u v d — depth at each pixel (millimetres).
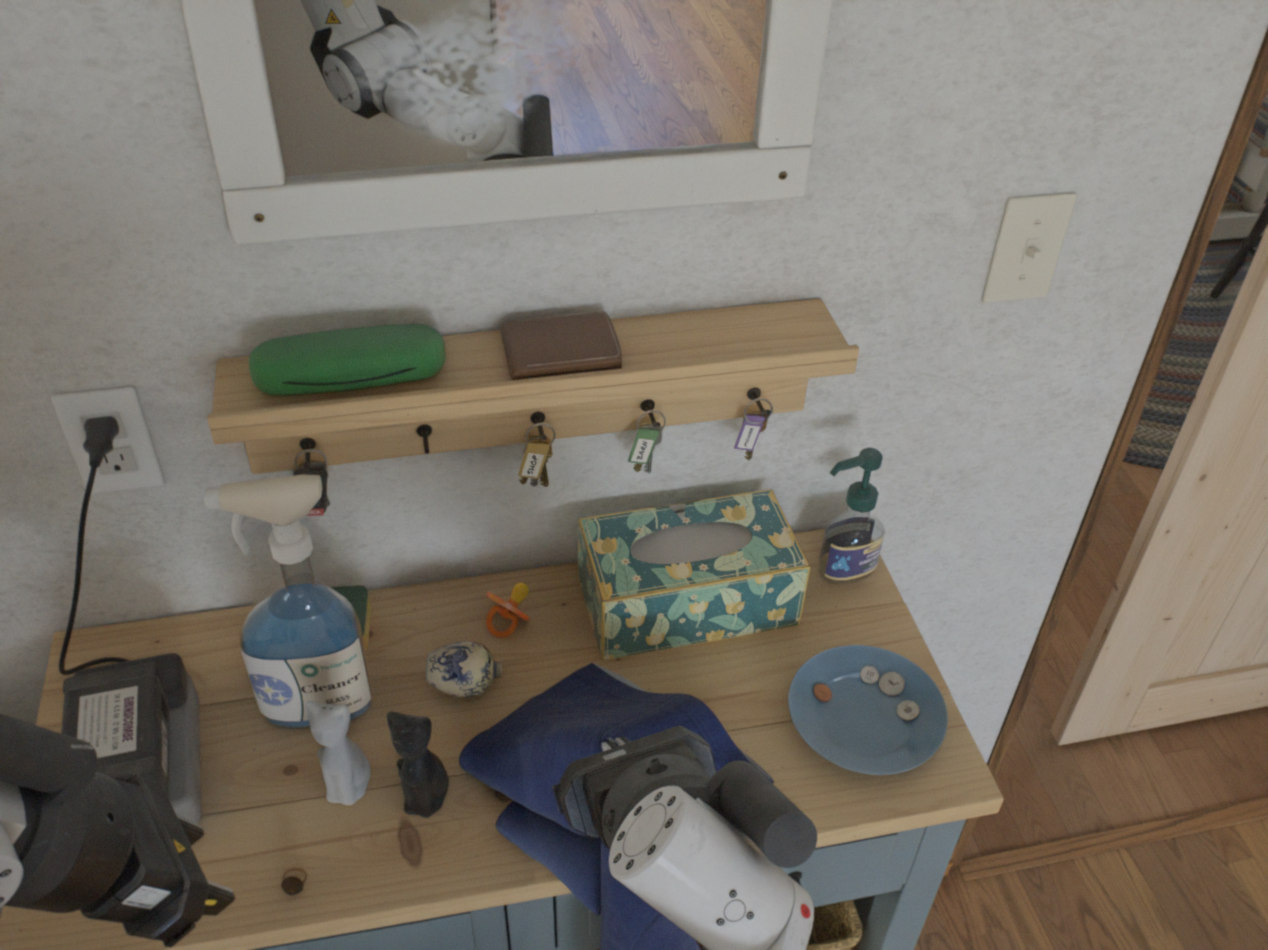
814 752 1083
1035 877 1931
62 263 915
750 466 1225
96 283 933
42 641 1175
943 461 1283
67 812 680
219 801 1025
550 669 1147
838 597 1228
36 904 687
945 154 1023
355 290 988
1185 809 2034
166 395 1016
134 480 1062
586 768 874
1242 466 1694
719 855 685
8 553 1092
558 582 1233
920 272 1103
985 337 1175
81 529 967
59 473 1045
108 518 1091
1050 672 2257
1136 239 1133
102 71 826
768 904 694
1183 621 1955
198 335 984
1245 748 2134
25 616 1148
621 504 1221
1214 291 3251
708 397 1125
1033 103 1007
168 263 935
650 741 895
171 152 876
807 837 694
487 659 1097
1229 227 3451
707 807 727
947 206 1060
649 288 1051
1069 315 1180
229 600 1193
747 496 1211
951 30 946
